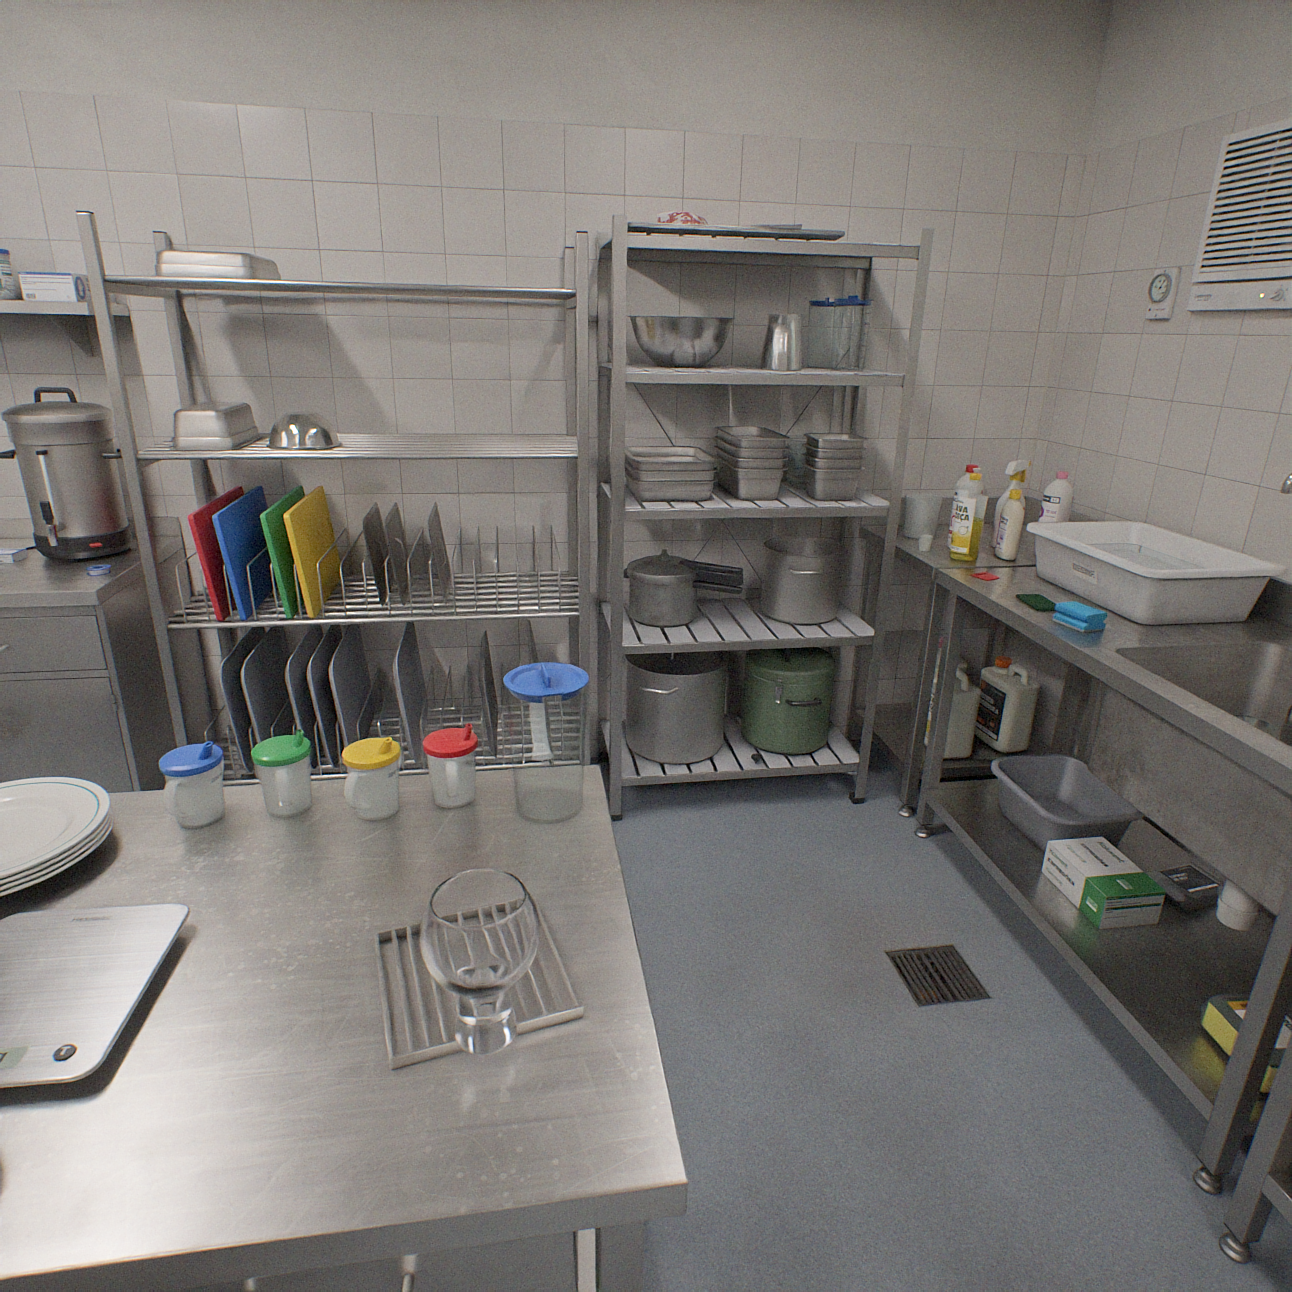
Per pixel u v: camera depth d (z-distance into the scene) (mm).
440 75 2373
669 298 2672
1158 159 2430
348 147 2397
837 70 2529
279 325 2522
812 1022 1983
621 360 2286
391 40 2328
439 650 2944
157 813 1170
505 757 2662
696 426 2823
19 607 2111
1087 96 2668
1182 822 1680
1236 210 2195
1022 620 2073
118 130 2298
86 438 2269
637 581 2698
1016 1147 1689
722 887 2456
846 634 2697
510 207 2514
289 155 2381
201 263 2092
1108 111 2622
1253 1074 1505
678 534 2940
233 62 2288
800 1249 1492
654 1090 762
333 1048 798
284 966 898
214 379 2543
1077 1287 1442
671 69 2459
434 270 2538
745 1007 2023
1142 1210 1572
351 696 2672
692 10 2418
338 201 2438
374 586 2672
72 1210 648
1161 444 2457
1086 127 2699
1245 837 1535
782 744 2866
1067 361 2856
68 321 2335
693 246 2223
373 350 2586
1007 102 2636
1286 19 2022
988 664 3246
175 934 913
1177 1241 1520
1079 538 2444
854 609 3148
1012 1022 1996
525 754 2673
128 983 843
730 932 2273
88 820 1072
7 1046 768
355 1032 817
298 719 2445
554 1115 736
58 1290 614
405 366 2616
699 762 2831
